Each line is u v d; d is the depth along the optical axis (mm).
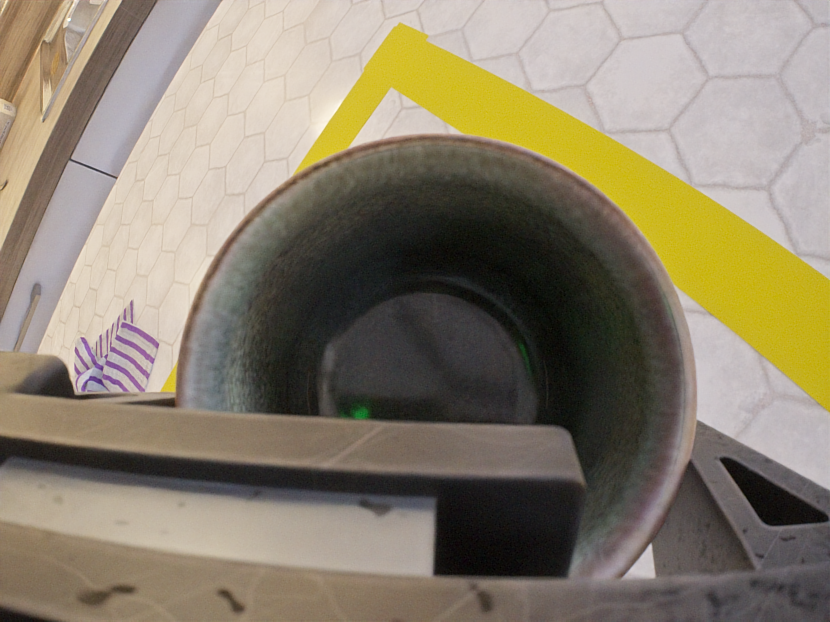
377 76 346
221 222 427
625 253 89
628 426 97
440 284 149
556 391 142
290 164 384
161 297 466
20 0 886
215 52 524
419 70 323
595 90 246
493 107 281
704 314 197
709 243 201
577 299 114
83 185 693
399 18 348
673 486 83
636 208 222
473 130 286
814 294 173
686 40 221
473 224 115
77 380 491
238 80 471
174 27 632
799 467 165
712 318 195
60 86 642
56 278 751
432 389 147
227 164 444
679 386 86
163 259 480
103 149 680
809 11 188
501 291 146
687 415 84
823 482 159
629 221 88
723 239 198
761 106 196
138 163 582
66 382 58
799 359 173
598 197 88
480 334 149
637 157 226
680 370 86
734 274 193
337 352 147
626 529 84
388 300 149
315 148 370
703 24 217
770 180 190
